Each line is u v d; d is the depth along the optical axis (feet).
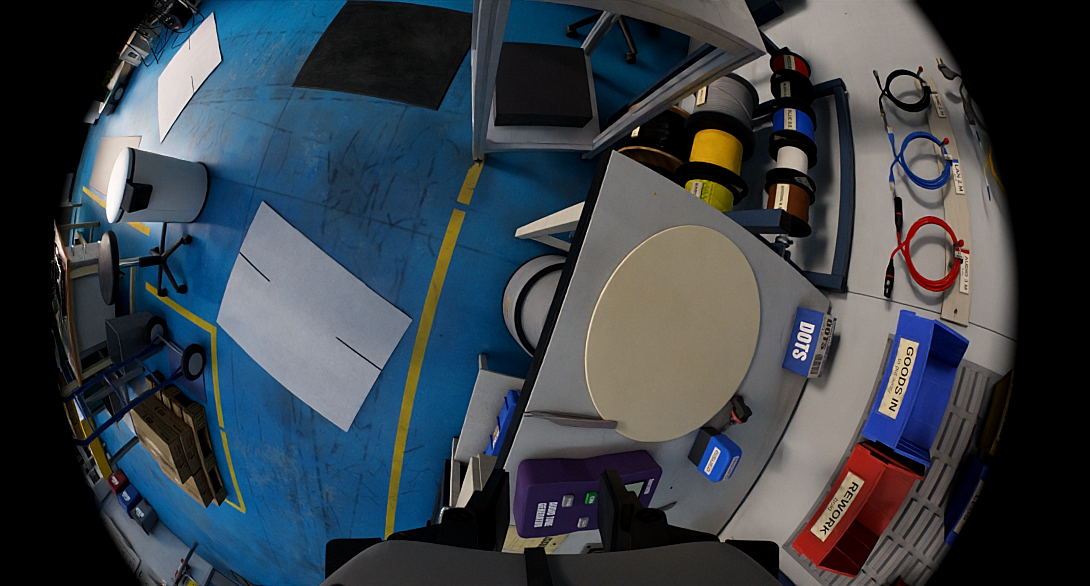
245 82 2.425
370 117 3.161
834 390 1.222
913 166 0.654
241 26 1.947
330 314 3.478
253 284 3.131
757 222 1.142
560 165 3.776
